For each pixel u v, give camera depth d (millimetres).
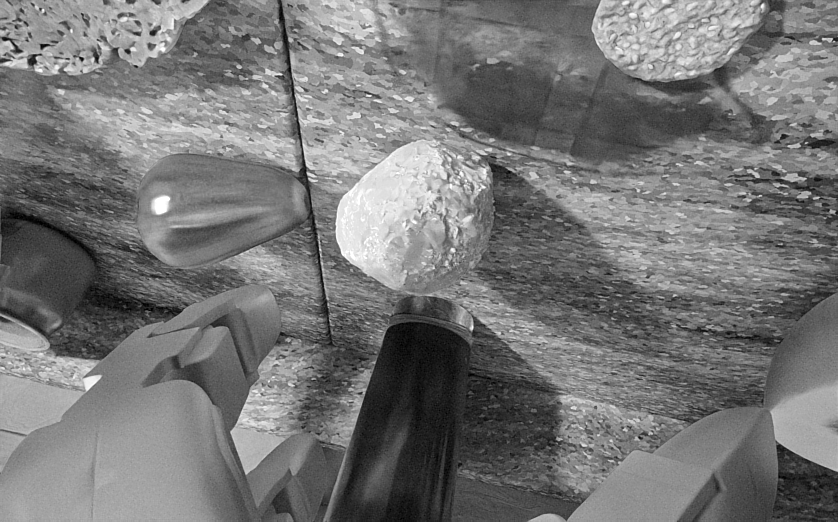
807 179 259
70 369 490
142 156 344
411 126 281
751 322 358
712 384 433
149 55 254
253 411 479
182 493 82
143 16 239
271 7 243
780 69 220
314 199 345
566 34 225
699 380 432
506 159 287
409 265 248
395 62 252
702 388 442
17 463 94
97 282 507
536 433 481
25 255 419
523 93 251
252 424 474
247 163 312
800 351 276
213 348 142
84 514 79
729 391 437
